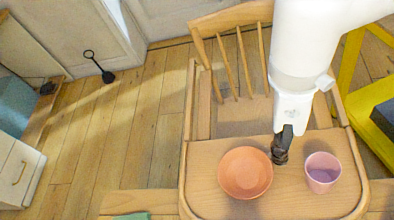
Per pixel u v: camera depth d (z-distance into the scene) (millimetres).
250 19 755
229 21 759
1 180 1585
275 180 604
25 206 1727
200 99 818
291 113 382
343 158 586
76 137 1958
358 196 537
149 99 1947
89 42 2023
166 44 2235
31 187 1769
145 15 2072
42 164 1879
